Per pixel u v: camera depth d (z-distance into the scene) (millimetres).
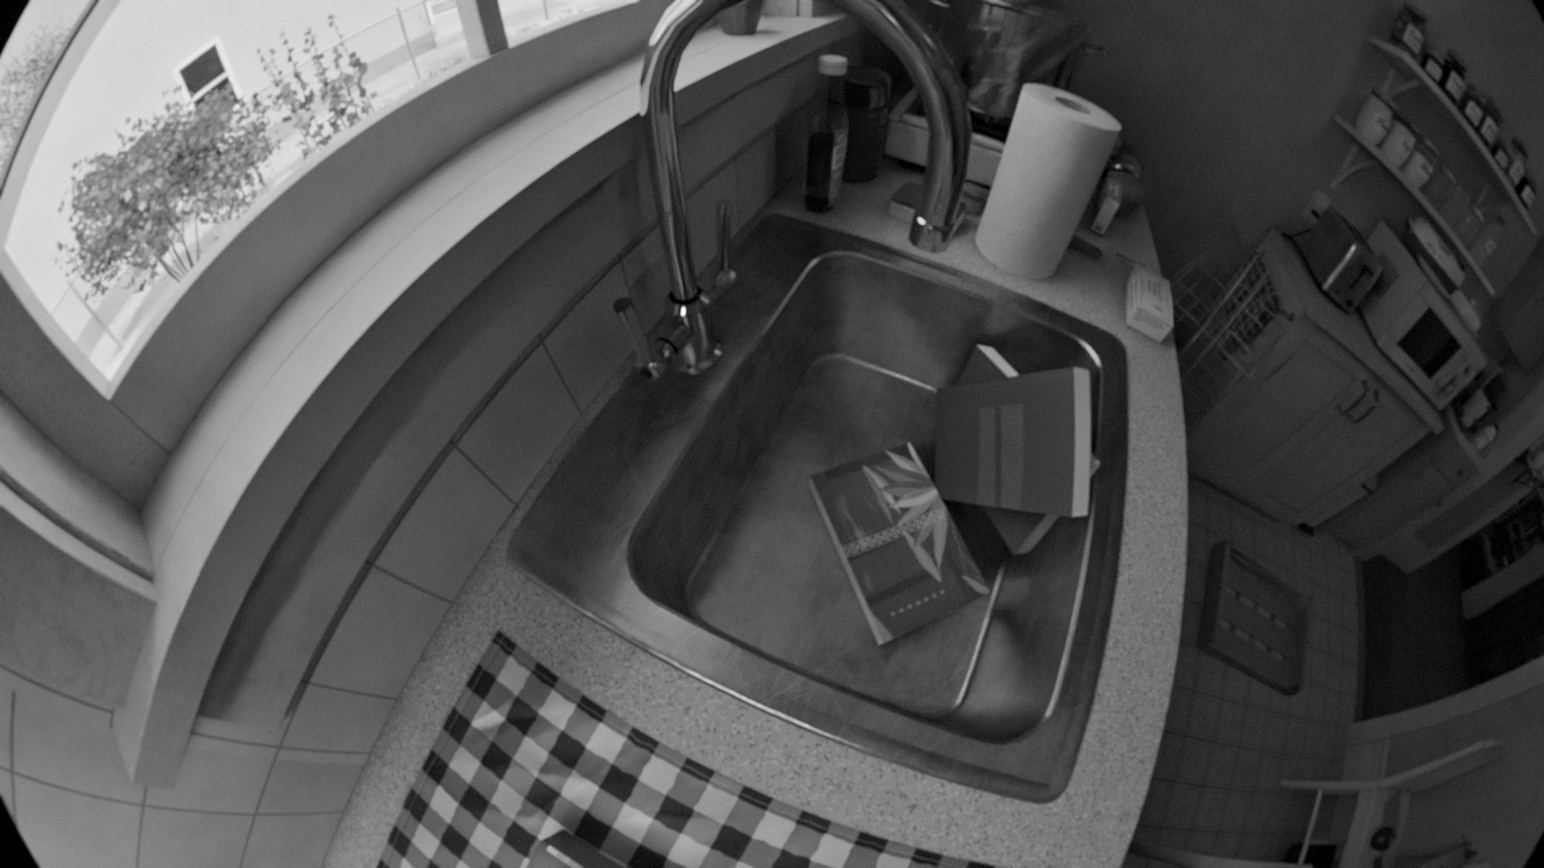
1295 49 491
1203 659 1069
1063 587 389
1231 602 1154
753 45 387
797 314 584
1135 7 704
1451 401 594
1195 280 1204
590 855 233
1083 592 357
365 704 253
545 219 258
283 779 163
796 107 594
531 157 252
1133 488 413
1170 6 644
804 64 532
